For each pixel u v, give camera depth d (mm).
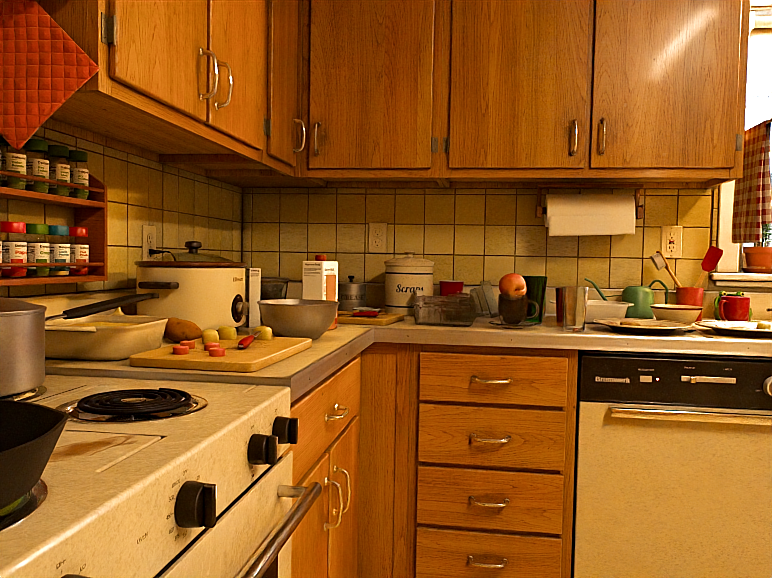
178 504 655
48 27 1053
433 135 2132
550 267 2385
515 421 1826
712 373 1748
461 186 2422
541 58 2056
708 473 1766
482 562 1857
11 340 881
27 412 617
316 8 2154
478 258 2421
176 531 661
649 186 2325
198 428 781
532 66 2061
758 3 2239
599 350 1867
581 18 2034
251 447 855
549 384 1808
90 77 1066
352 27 2139
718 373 1746
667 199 2316
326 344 1478
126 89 1164
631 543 1804
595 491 1812
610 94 2031
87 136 1555
